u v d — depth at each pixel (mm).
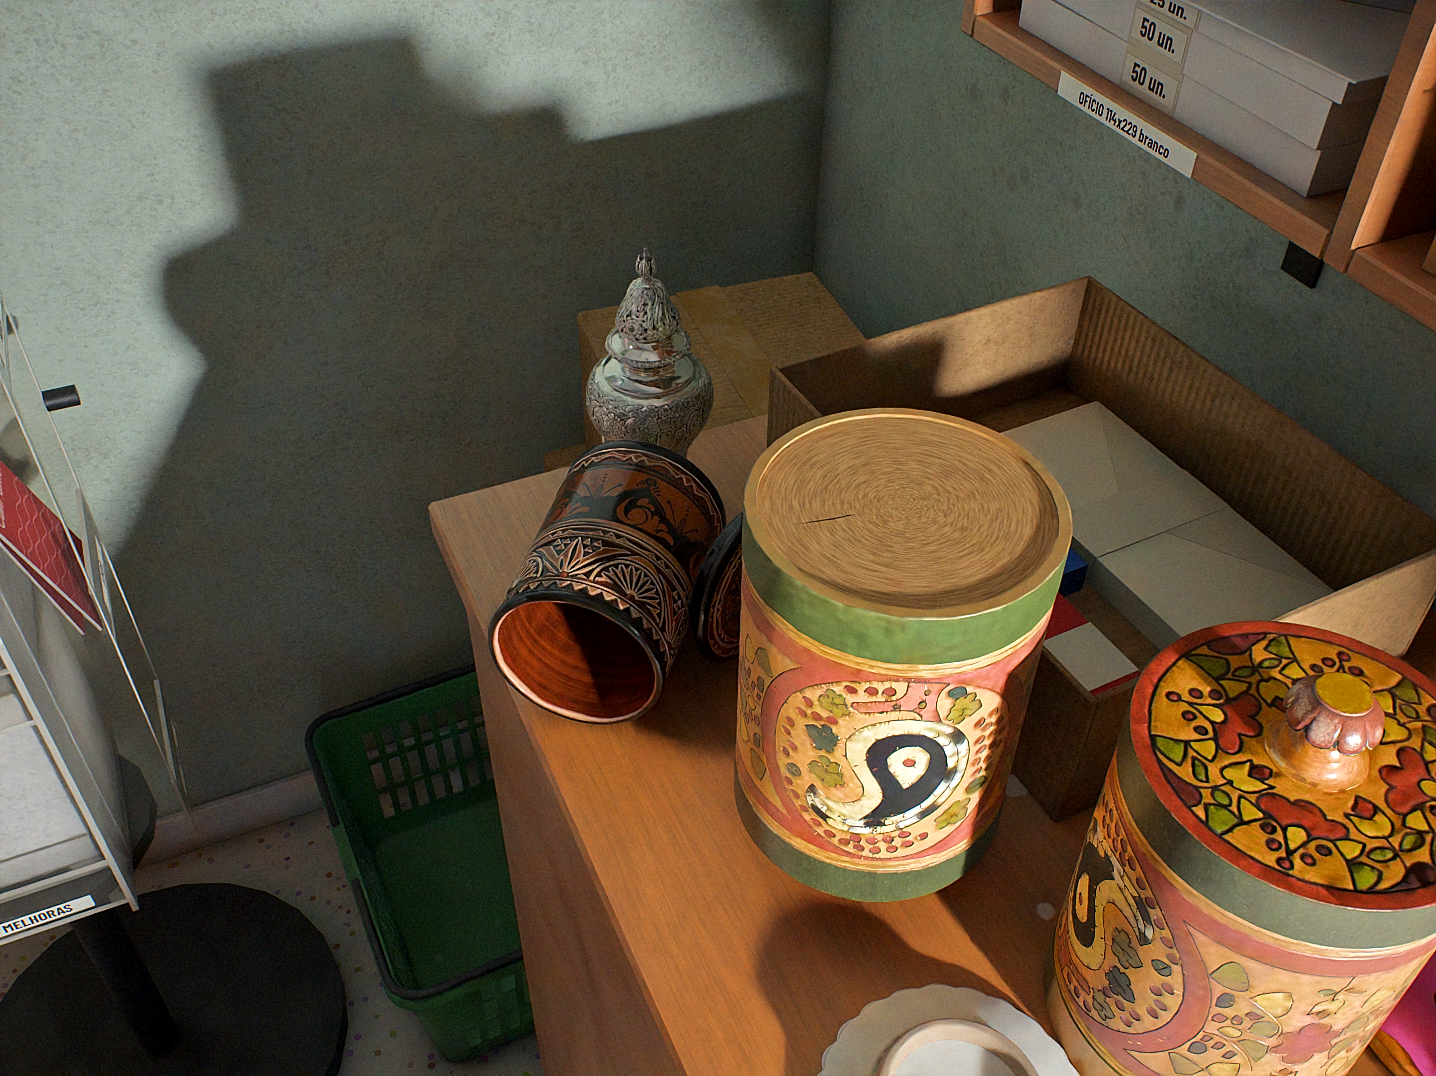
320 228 1302
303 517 1509
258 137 1221
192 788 1701
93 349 1282
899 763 565
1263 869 462
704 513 784
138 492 1400
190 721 1629
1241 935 482
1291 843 470
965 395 970
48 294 1230
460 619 1713
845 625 517
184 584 1498
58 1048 1513
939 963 650
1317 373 907
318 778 1554
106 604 1073
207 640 1562
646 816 715
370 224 1321
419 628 1693
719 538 744
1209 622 794
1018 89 1128
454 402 1497
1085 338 978
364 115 1250
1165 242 1011
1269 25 595
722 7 1334
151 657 1543
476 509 908
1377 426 871
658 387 820
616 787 730
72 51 1112
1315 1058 527
